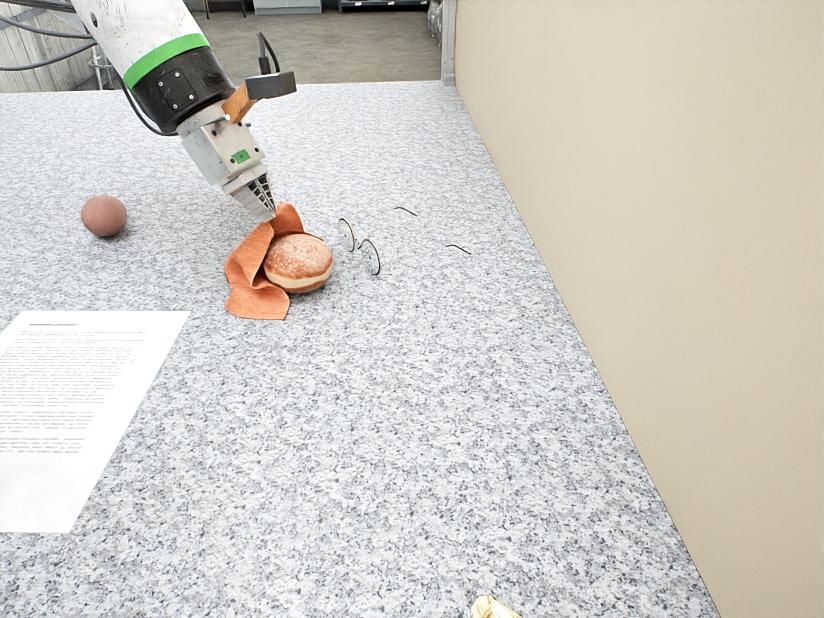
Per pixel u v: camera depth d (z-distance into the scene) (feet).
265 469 1.651
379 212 2.957
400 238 2.736
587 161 1.965
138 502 1.566
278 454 1.695
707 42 1.240
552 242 2.401
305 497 1.574
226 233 2.790
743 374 1.177
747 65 1.114
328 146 3.723
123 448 1.718
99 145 3.773
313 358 2.040
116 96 4.673
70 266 2.556
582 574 1.391
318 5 22.466
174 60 1.970
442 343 2.102
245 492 1.589
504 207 2.992
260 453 1.698
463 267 2.522
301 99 4.563
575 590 1.360
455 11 4.577
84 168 3.461
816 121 0.949
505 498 1.566
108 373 1.984
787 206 1.026
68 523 1.514
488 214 2.929
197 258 2.602
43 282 2.453
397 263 2.553
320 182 3.266
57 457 1.691
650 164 1.522
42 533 1.492
